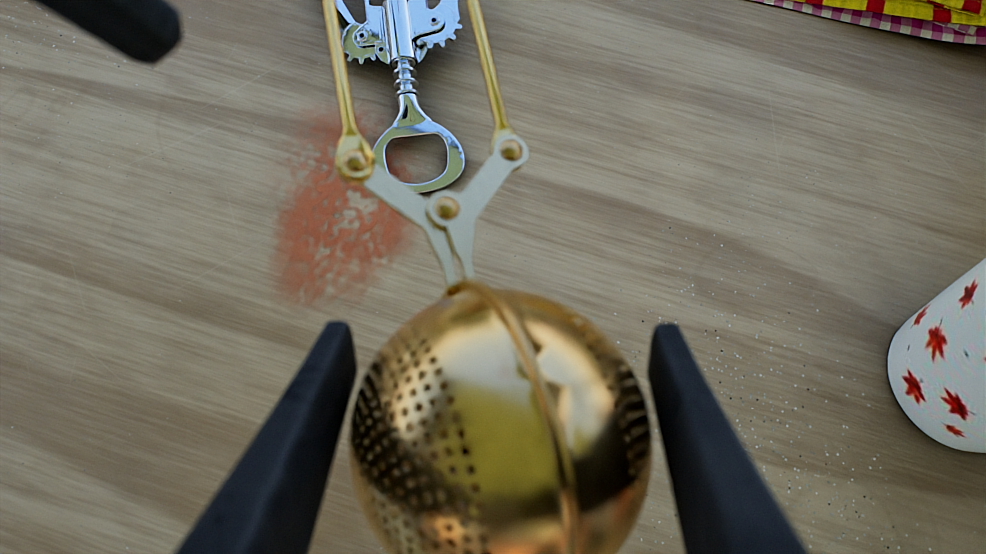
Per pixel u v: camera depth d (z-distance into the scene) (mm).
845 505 255
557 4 341
